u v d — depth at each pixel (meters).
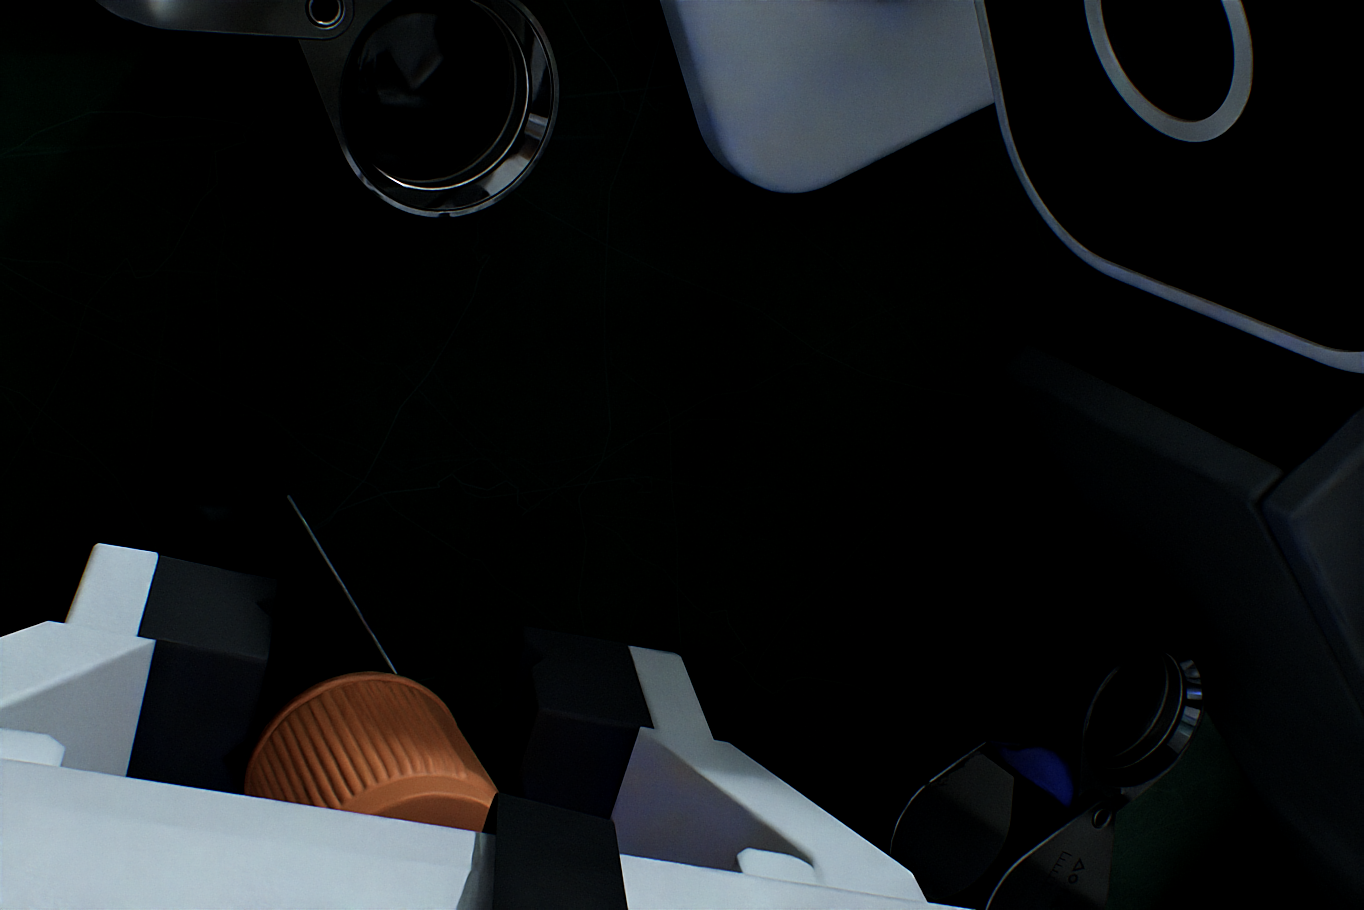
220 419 0.178
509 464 0.196
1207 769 0.276
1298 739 0.237
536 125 0.161
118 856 0.077
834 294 0.208
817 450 0.215
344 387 0.183
